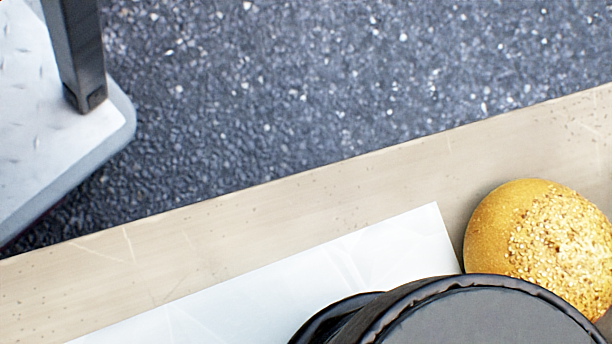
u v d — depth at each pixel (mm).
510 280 307
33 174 967
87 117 990
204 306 392
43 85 982
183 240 393
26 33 984
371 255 417
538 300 305
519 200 414
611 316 448
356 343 289
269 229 405
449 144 436
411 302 296
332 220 414
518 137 447
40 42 987
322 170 416
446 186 432
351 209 417
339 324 370
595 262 408
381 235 419
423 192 428
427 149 432
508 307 302
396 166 426
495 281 305
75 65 848
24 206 961
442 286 300
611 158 460
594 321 425
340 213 415
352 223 416
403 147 429
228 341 393
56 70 988
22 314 371
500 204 415
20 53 979
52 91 983
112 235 385
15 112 970
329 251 411
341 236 414
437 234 427
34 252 376
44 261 376
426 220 427
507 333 300
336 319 382
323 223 412
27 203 962
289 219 408
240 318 396
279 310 401
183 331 388
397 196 424
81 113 989
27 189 963
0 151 960
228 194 403
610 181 458
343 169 419
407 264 421
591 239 409
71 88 931
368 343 290
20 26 983
